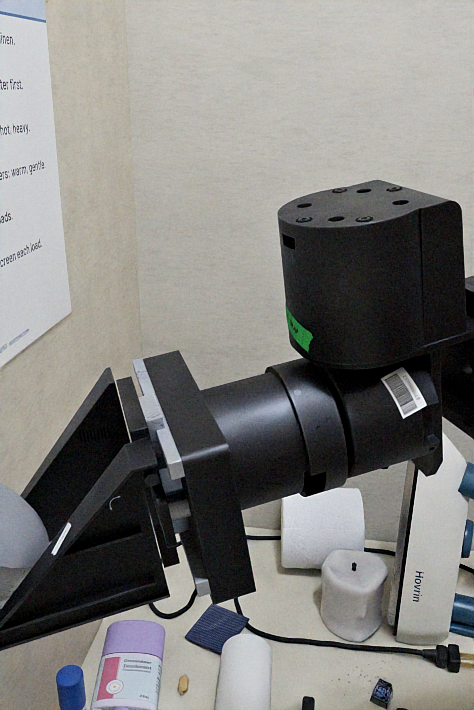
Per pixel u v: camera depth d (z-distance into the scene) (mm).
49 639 651
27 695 611
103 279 729
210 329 861
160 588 291
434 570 735
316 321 279
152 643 735
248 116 757
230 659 689
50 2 561
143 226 824
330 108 741
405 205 269
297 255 273
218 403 294
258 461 286
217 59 740
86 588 281
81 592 281
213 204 800
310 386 295
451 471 720
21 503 310
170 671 733
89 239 681
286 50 726
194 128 771
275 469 289
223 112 760
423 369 304
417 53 707
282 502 887
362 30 707
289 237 301
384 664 743
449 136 732
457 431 859
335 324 275
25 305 551
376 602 770
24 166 535
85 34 636
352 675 730
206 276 835
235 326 854
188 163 787
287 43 723
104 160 707
